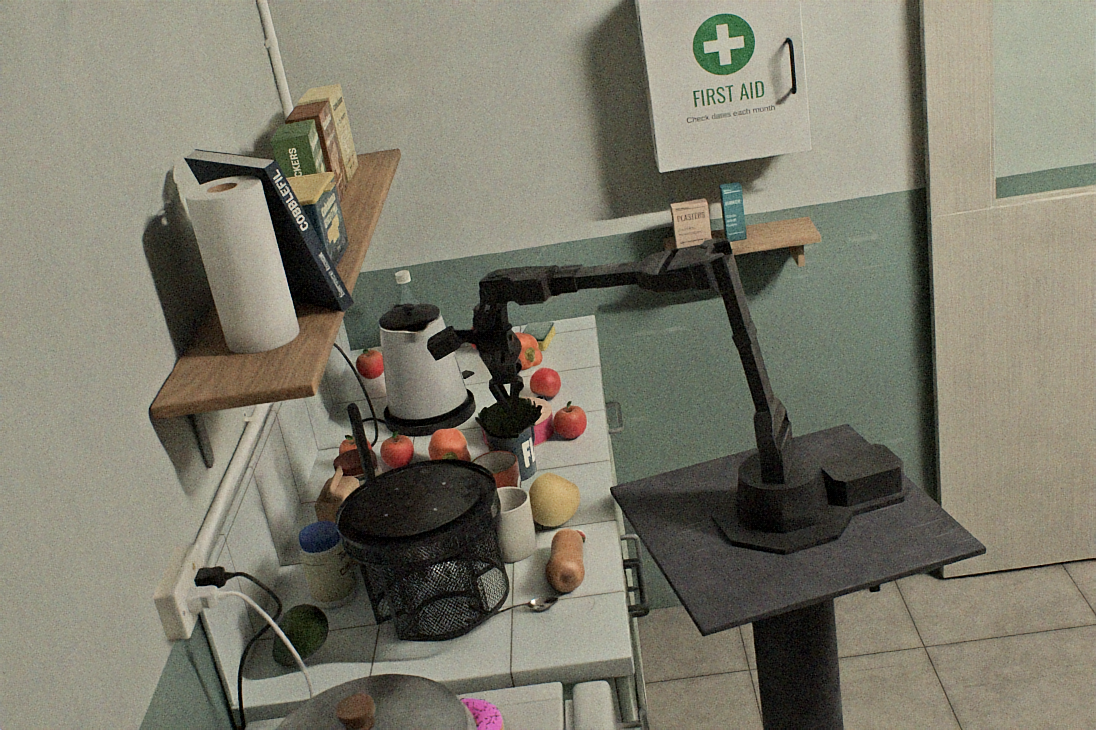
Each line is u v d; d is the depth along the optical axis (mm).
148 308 1714
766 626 2004
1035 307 2827
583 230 2796
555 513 2046
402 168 2735
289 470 2247
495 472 2165
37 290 1390
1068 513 3049
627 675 1772
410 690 1474
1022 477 3007
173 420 1746
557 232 2798
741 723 2789
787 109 2560
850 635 3001
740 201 2678
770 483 1903
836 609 3098
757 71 2528
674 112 2561
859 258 2828
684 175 2746
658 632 3125
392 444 2325
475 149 2719
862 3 2599
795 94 2548
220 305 1748
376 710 1432
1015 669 2808
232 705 1790
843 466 1968
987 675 2804
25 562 1275
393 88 2664
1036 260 2781
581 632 1820
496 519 1792
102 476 1488
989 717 2687
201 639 1731
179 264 1864
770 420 1869
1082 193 2727
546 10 2600
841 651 2954
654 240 2807
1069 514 3050
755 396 1874
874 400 2974
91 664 1388
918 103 2685
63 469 1390
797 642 1992
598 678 1771
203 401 1649
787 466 1915
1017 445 2971
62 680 1316
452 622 1841
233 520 1901
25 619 1258
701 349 2917
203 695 1708
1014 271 2792
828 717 2066
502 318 1965
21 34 1443
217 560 1805
